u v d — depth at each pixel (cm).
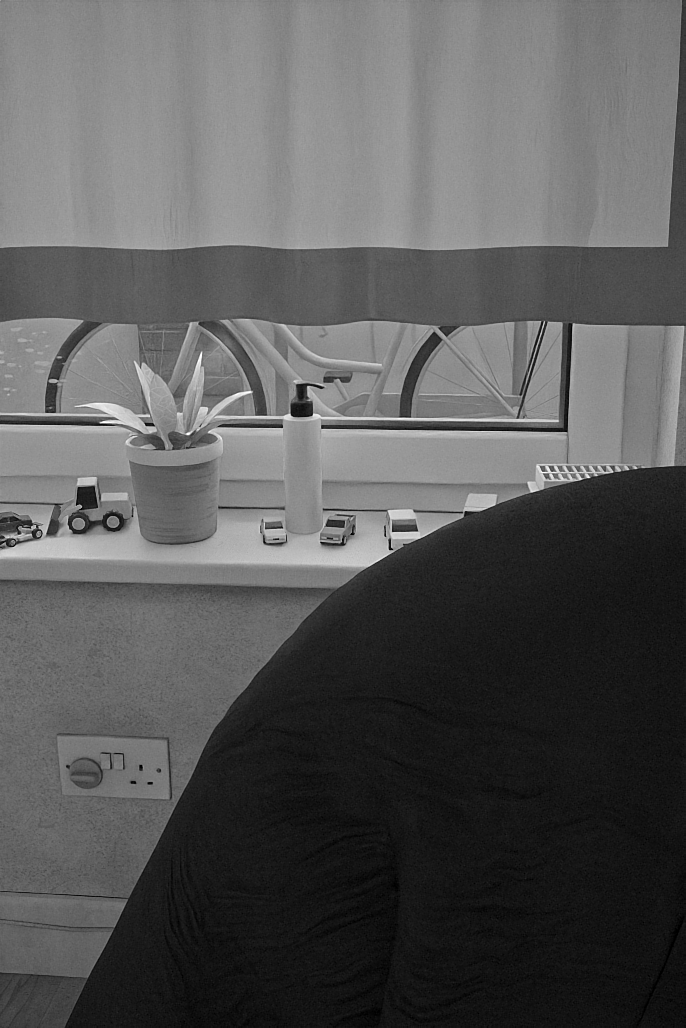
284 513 156.0
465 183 119.5
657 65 114.8
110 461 156.3
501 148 120.5
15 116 125.0
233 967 48.8
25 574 140.6
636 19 113.3
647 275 120.7
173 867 49.8
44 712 154.8
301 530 147.2
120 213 123.9
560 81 118.8
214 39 121.0
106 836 159.2
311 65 117.1
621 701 46.4
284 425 144.7
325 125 118.9
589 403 147.0
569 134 119.6
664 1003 46.4
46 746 156.2
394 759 46.0
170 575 138.5
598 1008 47.2
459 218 120.4
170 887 49.5
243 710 50.5
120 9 117.4
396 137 121.5
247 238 127.0
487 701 45.8
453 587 47.4
